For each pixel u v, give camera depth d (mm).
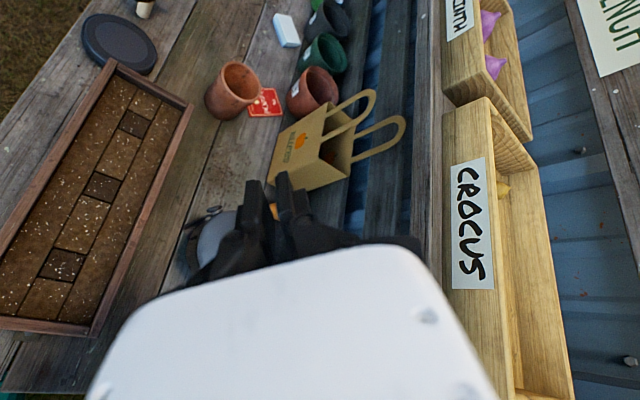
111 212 459
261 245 134
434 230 284
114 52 557
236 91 720
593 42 422
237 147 727
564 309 409
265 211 154
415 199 308
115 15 603
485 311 236
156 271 556
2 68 1151
